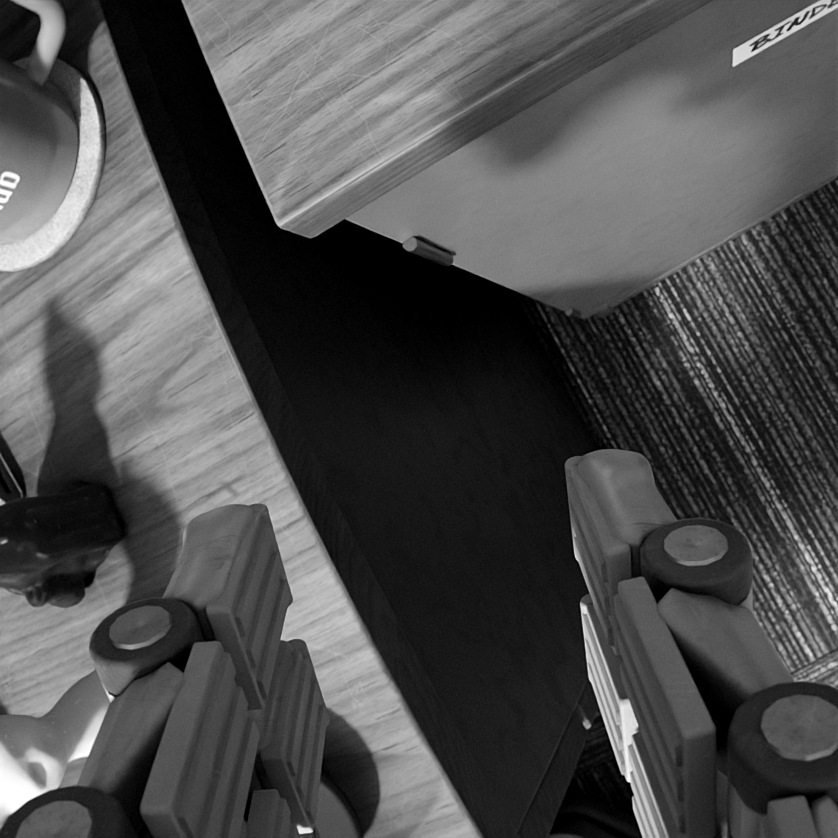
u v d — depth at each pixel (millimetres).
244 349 330
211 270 339
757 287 1020
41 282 340
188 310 326
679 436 1010
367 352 487
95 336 332
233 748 92
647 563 108
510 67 254
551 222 437
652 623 97
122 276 333
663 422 1015
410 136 256
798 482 980
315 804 120
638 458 134
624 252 614
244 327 340
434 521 441
